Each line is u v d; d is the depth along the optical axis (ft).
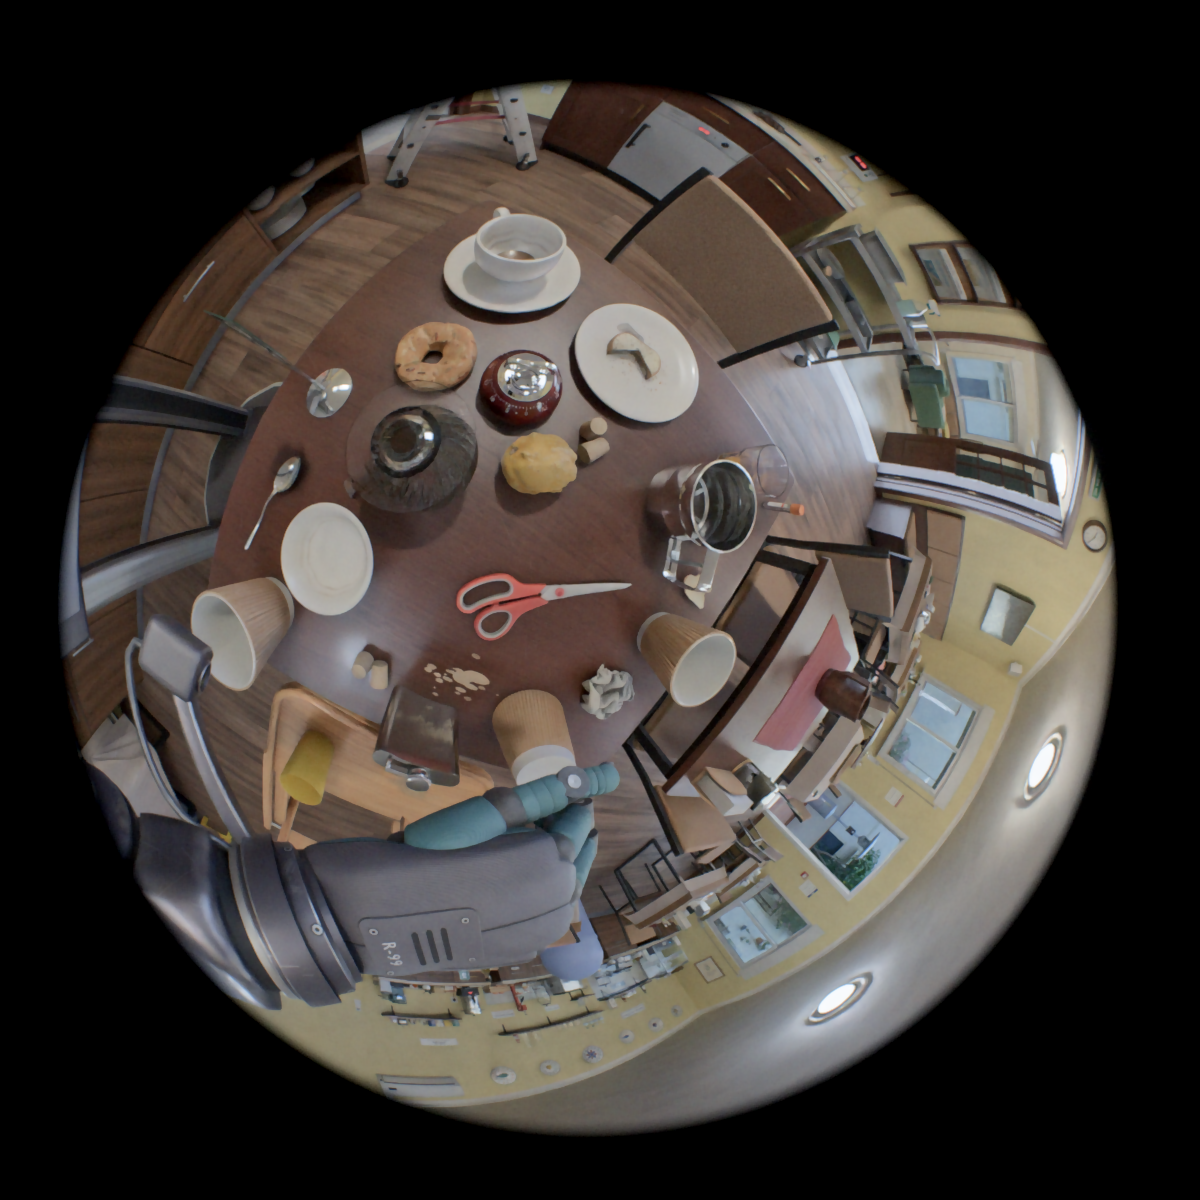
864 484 5.861
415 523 0.909
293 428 0.595
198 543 0.992
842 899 5.579
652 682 1.531
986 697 4.486
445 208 1.149
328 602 0.763
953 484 3.539
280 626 0.688
